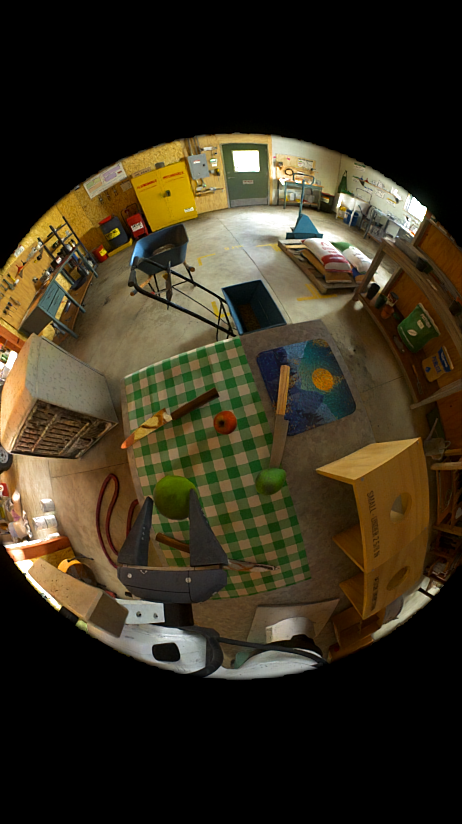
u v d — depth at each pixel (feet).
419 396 3.684
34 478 4.407
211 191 6.271
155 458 1.556
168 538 1.298
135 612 0.179
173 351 5.087
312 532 1.293
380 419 4.138
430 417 3.853
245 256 6.114
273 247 6.246
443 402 3.591
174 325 5.344
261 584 1.178
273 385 1.640
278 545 1.288
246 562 1.245
